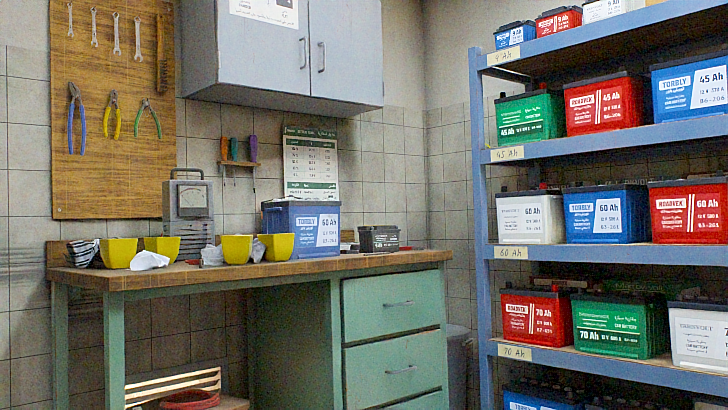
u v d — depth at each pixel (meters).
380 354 2.089
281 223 2.010
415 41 3.154
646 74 2.123
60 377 1.888
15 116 1.888
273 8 2.207
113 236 1.959
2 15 1.876
